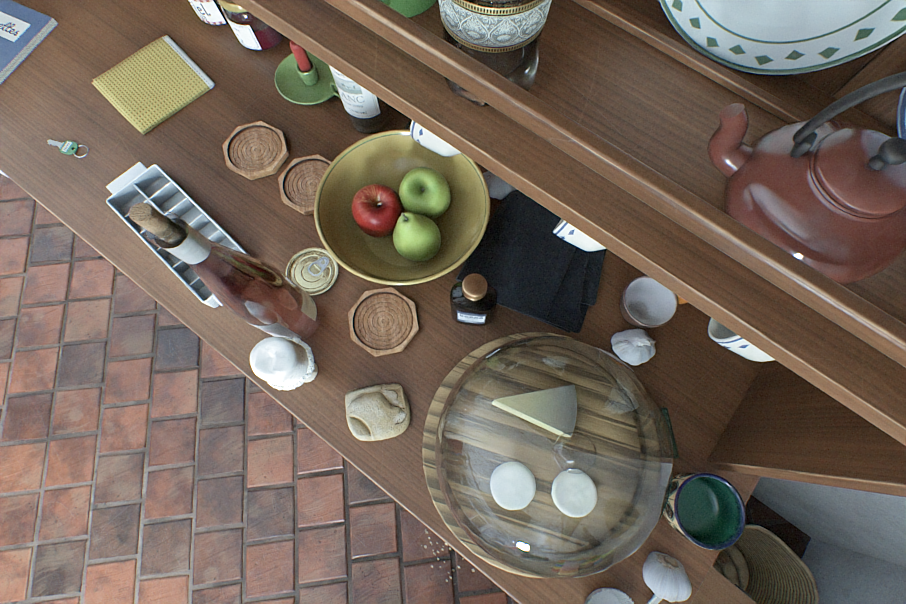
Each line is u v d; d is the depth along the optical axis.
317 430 0.635
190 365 1.551
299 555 1.393
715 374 0.666
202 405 1.515
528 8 0.277
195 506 1.432
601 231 0.334
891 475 0.362
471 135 0.354
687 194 0.263
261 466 1.465
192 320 0.676
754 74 0.375
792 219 0.272
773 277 0.260
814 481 0.448
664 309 0.659
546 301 0.662
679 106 0.365
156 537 1.401
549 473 0.601
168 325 1.595
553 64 0.374
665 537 0.603
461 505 0.588
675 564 0.561
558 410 0.556
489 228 0.698
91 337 1.574
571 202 0.339
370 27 0.310
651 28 0.377
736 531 0.550
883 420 0.303
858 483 0.391
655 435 0.622
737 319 0.316
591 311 0.690
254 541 1.407
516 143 0.352
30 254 1.661
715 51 0.373
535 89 0.367
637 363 0.637
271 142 0.754
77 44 0.816
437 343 0.672
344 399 0.647
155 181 0.735
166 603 1.352
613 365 0.648
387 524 1.421
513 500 0.577
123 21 0.832
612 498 0.593
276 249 0.710
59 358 1.556
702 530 0.588
